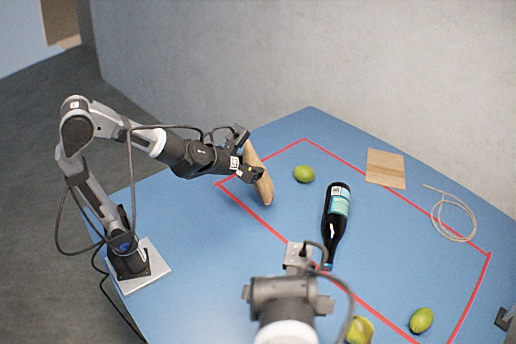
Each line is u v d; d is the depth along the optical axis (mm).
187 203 908
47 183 2436
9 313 1312
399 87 1105
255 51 1690
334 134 1202
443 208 823
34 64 6609
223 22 1789
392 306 584
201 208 890
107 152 2820
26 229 1952
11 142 3126
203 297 648
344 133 1207
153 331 568
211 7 1811
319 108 1508
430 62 944
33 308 1394
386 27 1029
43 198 2265
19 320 1292
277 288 306
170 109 2926
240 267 717
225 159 678
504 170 817
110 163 2667
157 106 3164
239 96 1988
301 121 1293
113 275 672
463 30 770
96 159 2729
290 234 798
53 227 1995
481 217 763
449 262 652
